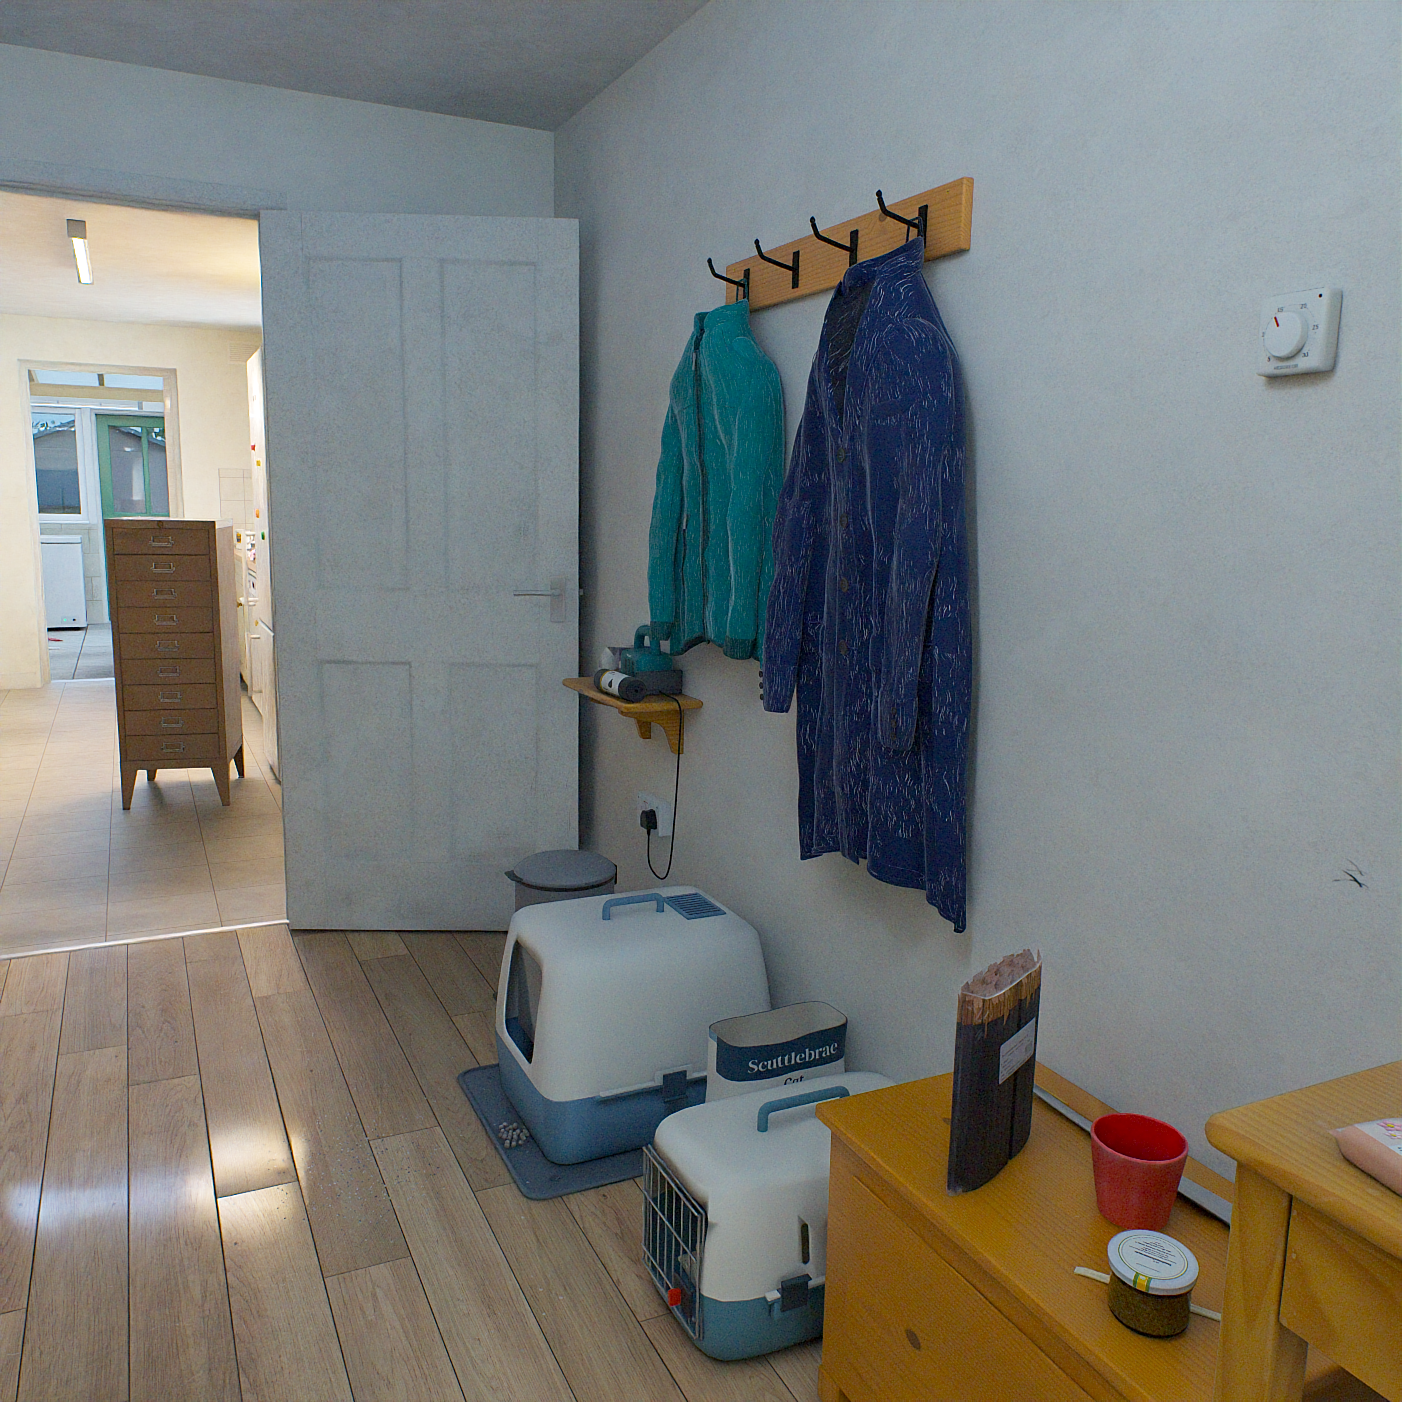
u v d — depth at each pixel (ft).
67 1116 7.858
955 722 5.873
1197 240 4.686
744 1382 5.596
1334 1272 2.702
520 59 9.459
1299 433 4.327
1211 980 4.827
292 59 9.557
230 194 10.154
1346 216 4.116
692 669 9.164
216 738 15.581
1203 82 4.619
